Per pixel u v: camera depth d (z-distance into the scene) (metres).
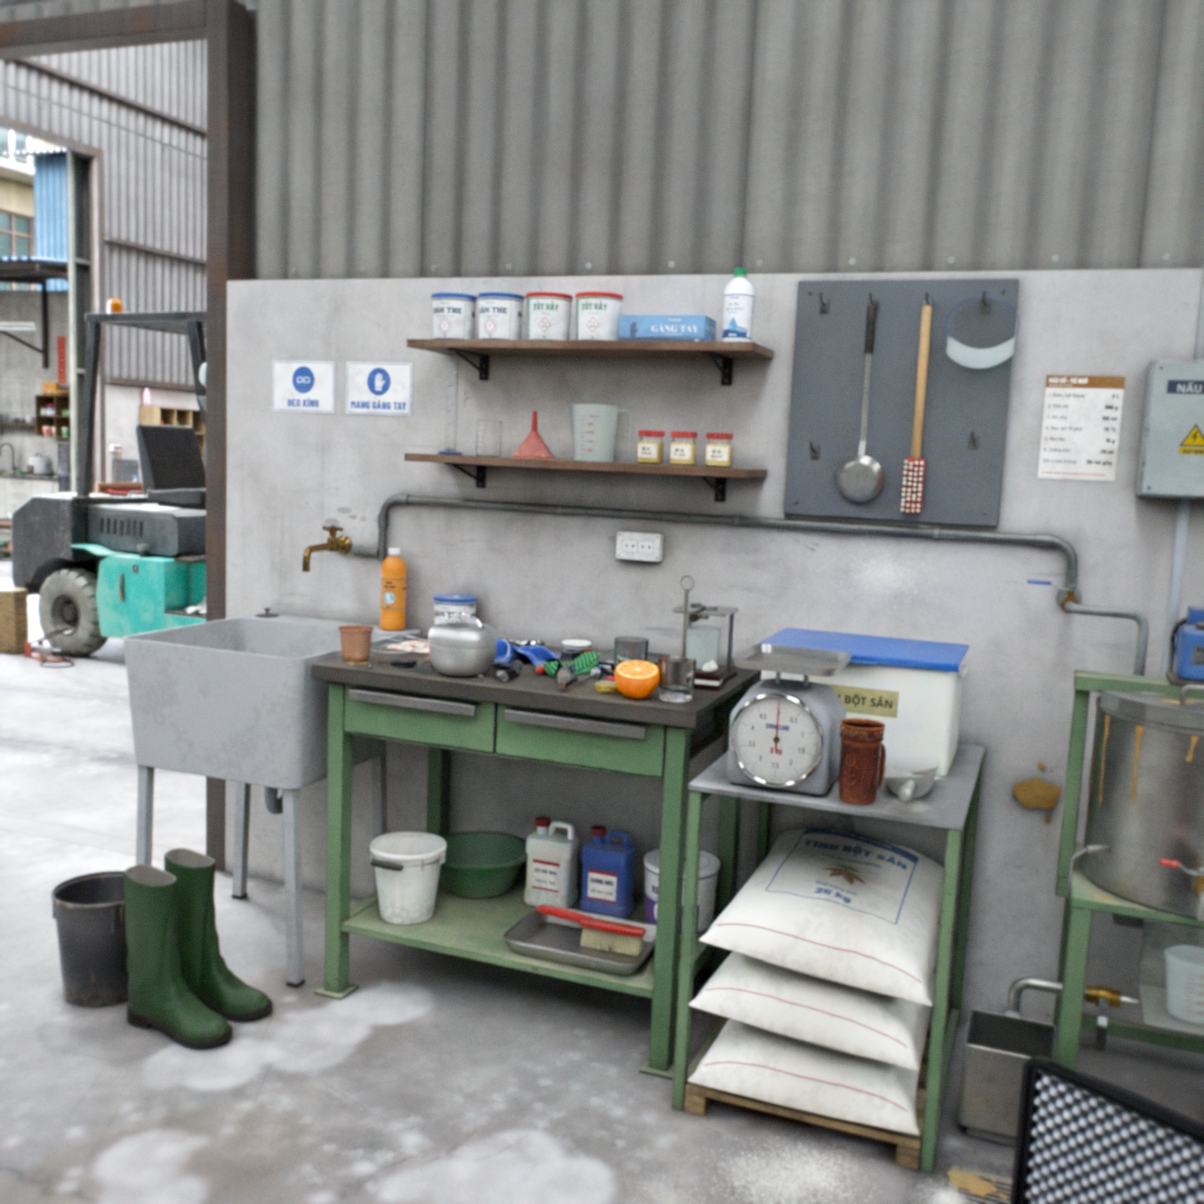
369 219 3.438
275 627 3.450
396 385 3.374
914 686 2.569
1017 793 2.854
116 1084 2.518
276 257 3.586
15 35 3.739
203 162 12.590
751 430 3.018
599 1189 2.232
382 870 2.940
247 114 3.569
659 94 3.113
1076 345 2.723
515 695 2.665
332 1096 2.509
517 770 3.362
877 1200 2.237
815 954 2.356
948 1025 2.858
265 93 3.517
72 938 2.814
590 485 3.193
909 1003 2.425
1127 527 2.724
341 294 3.411
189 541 6.929
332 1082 2.564
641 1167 2.307
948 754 2.571
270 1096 2.498
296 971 2.994
